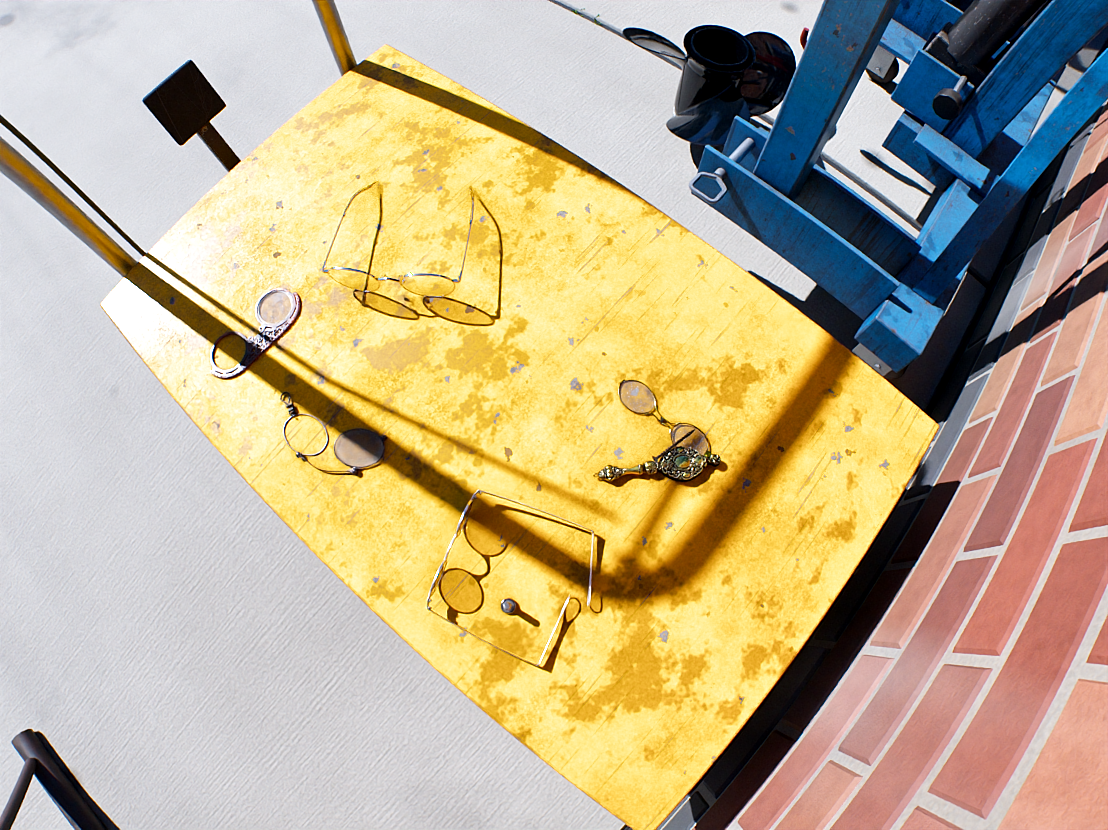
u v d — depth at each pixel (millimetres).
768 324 601
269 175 657
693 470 550
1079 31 564
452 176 651
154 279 621
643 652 515
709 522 546
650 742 493
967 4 915
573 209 638
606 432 570
